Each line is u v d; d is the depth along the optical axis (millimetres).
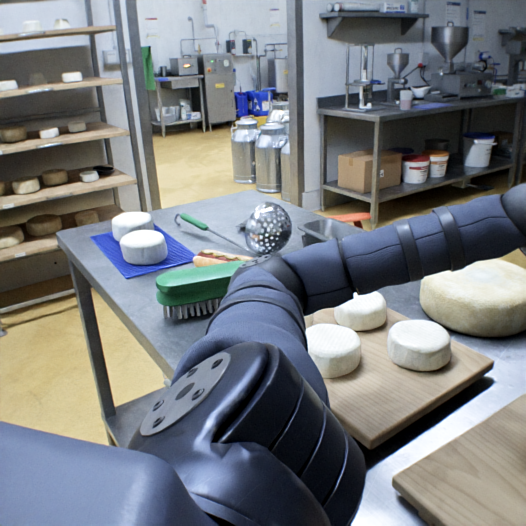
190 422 234
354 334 736
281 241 1147
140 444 252
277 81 8804
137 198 3427
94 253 1255
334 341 720
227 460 209
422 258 549
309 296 582
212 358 289
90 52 2965
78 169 3048
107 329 2639
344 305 816
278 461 219
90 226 1446
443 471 546
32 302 2667
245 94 8714
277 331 343
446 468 549
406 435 641
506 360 775
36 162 3002
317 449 245
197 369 291
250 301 431
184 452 213
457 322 838
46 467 161
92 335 1527
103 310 2831
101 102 3003
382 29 4114
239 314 396
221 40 8536
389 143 4579
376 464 600
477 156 4428
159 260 1170
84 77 2995
